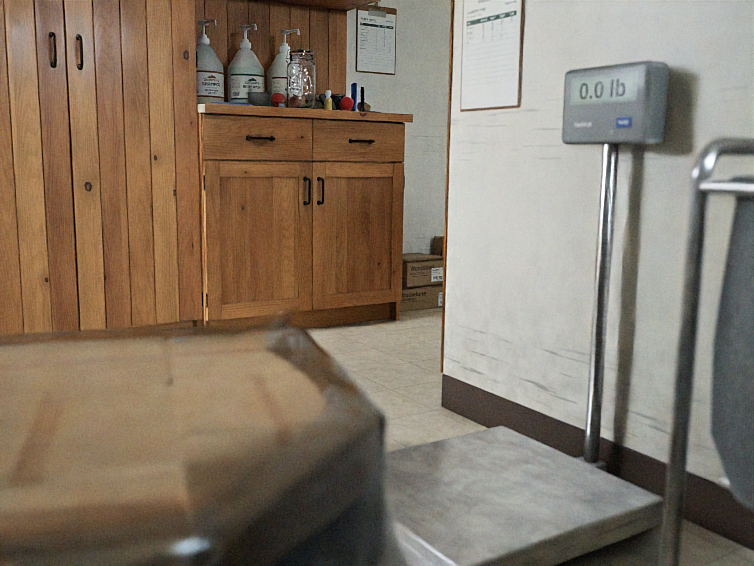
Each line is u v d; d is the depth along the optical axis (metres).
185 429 0.697
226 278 2.879
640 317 1.571
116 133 2.618
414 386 2.376
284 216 2.972
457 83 2.021
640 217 1.552
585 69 1.542
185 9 2.684
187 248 2.812
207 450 0.692
